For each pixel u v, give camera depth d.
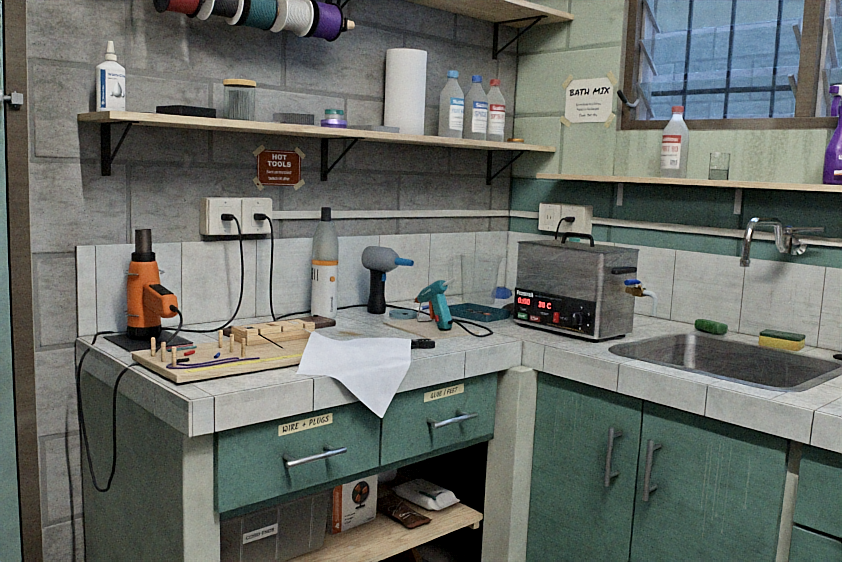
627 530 1.630
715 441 1.468
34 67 1.522
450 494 1.913
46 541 1.657
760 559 1.413
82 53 1.581
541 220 2.401
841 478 1.297
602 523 1.678
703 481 1.492
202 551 1.324
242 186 1.876
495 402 1.782
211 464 1.315
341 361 1.509
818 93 1.851
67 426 1.659
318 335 1.591
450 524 1.803
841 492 1.299
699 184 1.916
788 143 1.866
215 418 1.269
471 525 1.871
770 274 1.907
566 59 2.345
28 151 1.534
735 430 1.437
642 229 2.187
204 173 1.804
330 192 2.058
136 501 1.450
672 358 1.900
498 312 2.084
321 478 1.460
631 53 2.197
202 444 1.298
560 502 1.762
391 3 2.114
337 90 2.029
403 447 1.598
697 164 2.049
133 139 1.678
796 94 1.862
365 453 1.528
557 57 2.370
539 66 2.424
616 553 1.655
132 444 1.444
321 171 2.024
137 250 1.602
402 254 2.243
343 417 1.477
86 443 1.566
